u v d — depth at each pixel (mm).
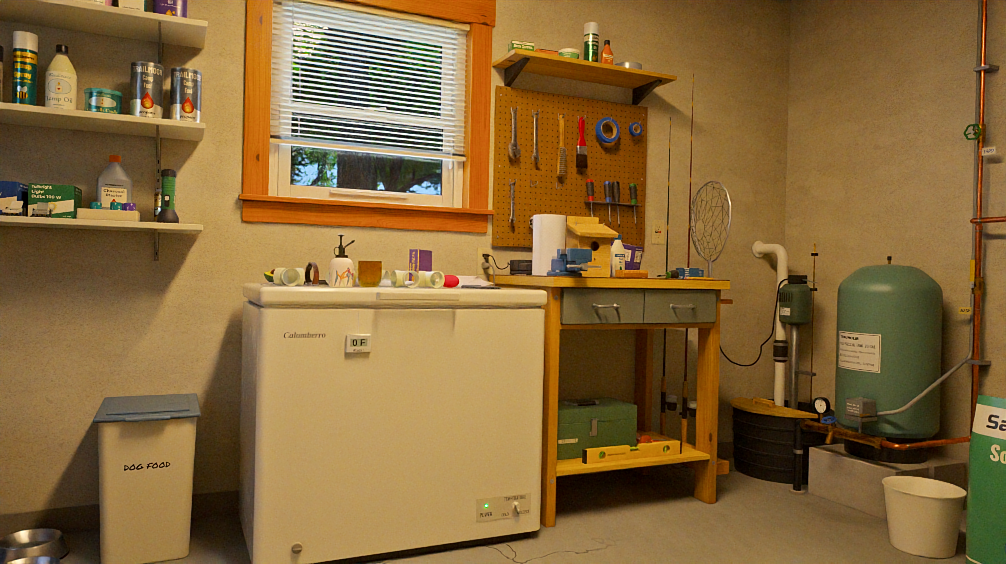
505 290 2354
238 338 2605
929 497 2307
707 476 2843
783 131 3704
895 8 3169
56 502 2373
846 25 3400
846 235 3377
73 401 2390
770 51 3659
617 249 2881
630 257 3072
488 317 2325
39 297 2346
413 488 2226
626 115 3268
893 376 2748
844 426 2902
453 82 2968
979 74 2816
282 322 2055
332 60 2765
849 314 2874
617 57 3272
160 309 2496
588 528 2533
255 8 2597
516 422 2372
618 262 2882
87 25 2310
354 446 2147
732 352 3581
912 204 3078
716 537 2474
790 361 3410
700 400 2889
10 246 2310
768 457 3179
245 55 2599
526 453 2390
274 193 2703
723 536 2485
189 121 2383
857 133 3334
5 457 2312
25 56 2197
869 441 2690
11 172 2309
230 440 2598
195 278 2542
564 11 3153
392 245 2841
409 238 2870
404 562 2200
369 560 2201
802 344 3601
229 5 2577
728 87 3547
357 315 2145
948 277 2929
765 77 3647
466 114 2998
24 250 2327
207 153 2553
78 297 2392
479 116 2971
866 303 2807
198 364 2550
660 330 3394
